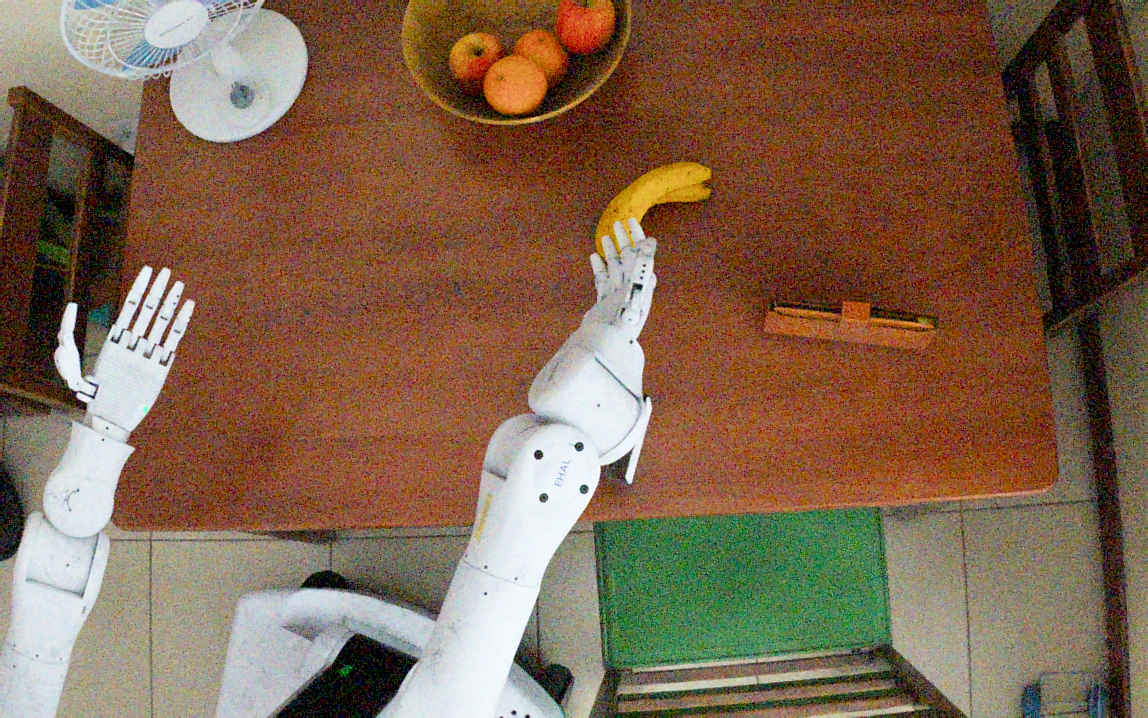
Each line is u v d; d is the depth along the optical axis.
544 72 1.306
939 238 1.280
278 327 1.350
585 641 1.966
